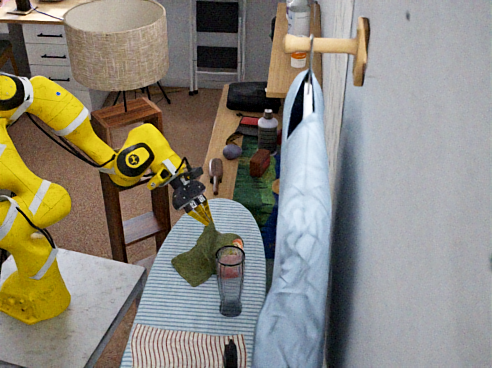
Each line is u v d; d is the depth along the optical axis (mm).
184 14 4533
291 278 797
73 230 3468
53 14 4061
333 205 1326
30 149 4135
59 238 3413
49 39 4069
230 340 1602
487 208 304
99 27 2591
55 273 1827
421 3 495
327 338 1291
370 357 667
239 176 2451
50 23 3984
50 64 4171
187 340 1718
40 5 4193
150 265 3173
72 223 3517
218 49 4565
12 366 1739
